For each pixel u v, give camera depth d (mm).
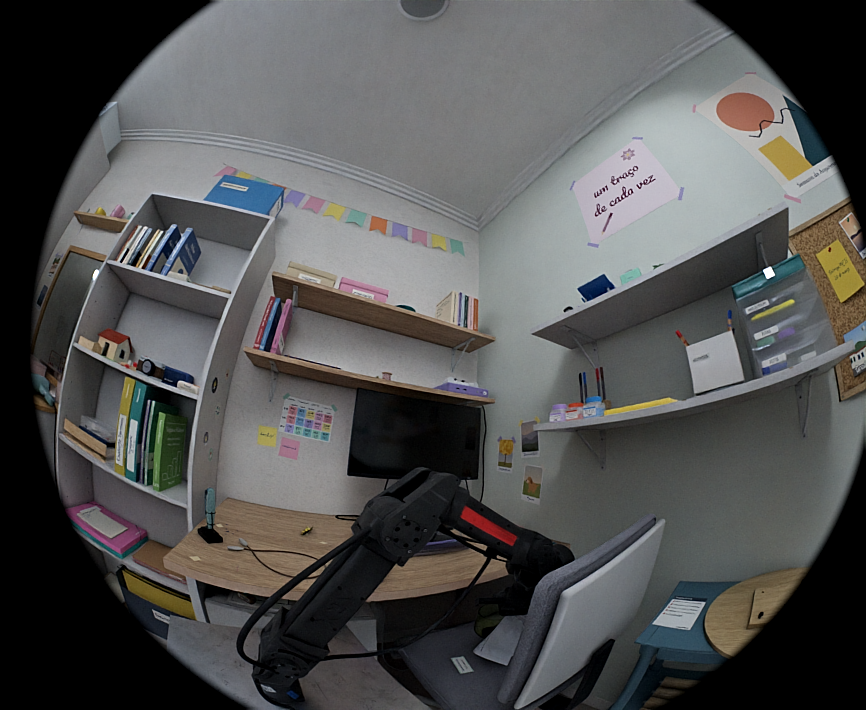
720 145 392
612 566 238
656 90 575
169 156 696
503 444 1085
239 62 487
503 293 1372
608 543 296
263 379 867
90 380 322
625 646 289
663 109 570
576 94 824
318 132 1079
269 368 869
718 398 307
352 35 562
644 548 294
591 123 932
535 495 852
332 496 864
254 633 163
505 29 560
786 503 166
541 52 647
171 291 585
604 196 871
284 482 787
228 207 691
